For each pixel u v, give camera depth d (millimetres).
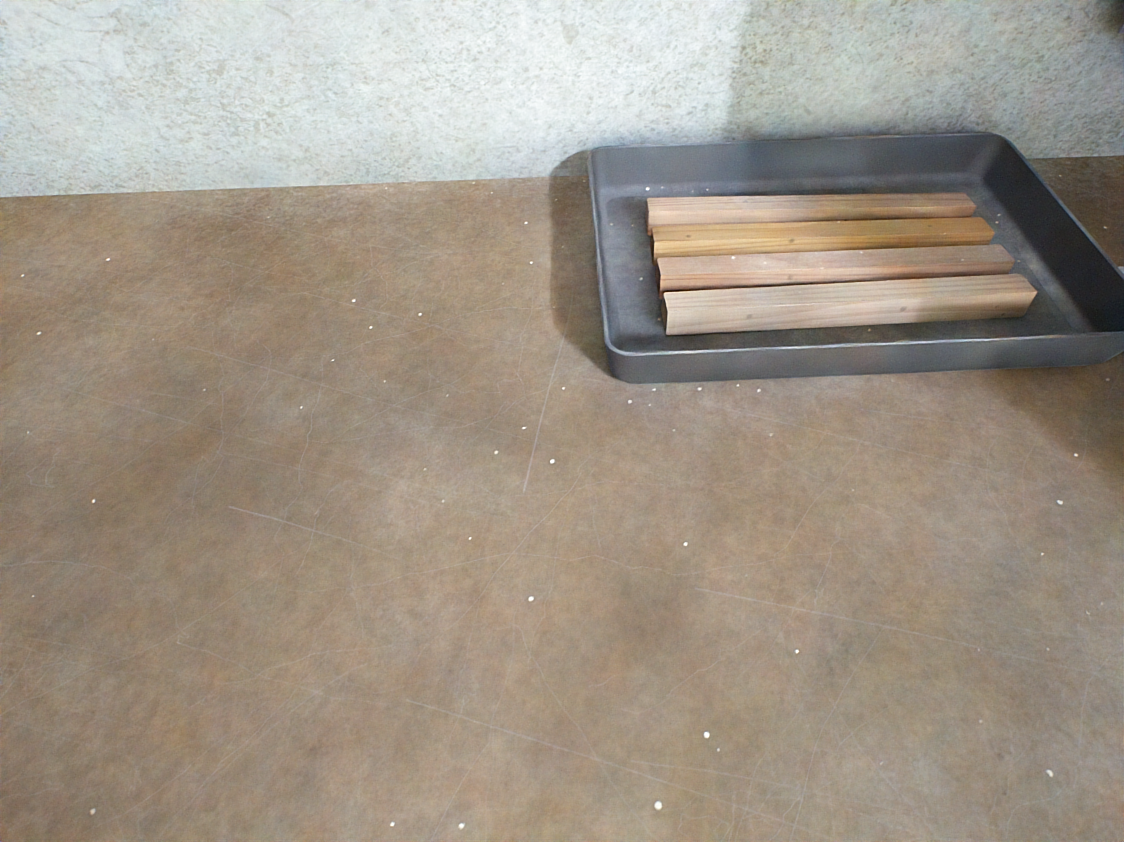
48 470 315
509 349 360
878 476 307
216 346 365
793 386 341
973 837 219
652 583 276
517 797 228
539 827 222
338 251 415
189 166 444
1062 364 339
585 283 393
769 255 377
